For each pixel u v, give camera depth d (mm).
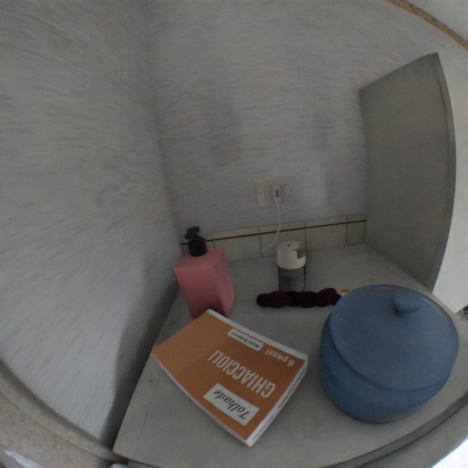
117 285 284
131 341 285
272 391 169
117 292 280
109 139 278
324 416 154
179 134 497
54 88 129
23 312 108
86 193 229
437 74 143
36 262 137
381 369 122
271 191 550
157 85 434
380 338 143
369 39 328
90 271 226
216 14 331
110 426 158
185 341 256
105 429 147
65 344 152
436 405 97
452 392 96
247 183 551
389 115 336
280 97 452
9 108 73
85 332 191
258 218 590
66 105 161
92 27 140
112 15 170
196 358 225
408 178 342
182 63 408
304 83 430
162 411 182
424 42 261
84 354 176
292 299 348
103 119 253
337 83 420
